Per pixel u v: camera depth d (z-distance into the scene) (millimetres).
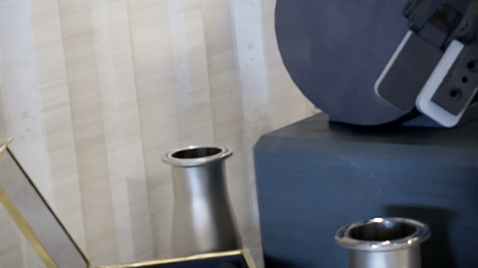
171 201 1082
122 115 1025
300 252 842
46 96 943
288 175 836
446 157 770
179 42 1082
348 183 810
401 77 716
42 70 939
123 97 1026
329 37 824
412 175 782
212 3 1120
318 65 832
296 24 837
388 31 798
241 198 1155
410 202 786
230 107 1141
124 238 1034
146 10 1055
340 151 813
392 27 796
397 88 717
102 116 1018
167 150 1078
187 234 946
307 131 852
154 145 1065
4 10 931
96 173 1014
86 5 1003
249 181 1162
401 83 717
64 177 958
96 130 1013
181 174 945
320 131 848
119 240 1033
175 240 954
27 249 956
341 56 821
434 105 656
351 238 722
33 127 942
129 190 1032
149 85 1059
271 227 852
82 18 999
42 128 941
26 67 935
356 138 819
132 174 1035
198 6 1095
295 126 870
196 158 977
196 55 1094
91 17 1007
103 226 1020
